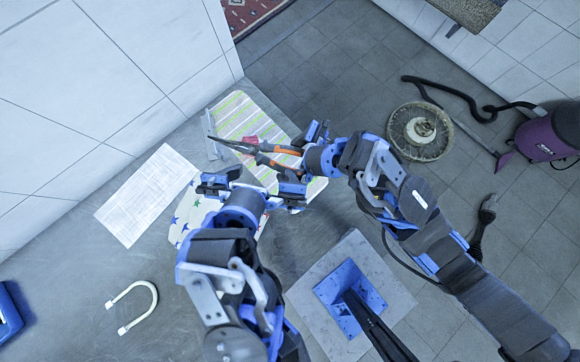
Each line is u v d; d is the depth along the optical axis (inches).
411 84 66.86
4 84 13.28
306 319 35.20
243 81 27.74
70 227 23.54
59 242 23.17
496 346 49.69
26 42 12.65
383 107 65.07
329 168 12.97
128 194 24.26
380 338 20.86
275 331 9.45
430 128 57.33
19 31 12.16
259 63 69.58
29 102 14.75
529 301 51.83
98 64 15.93
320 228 23.12
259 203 11.11
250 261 10.41
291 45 71.12
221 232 8.57
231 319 7.50
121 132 21.44
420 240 12.19
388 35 71.52
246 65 69.24
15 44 12.41
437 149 61.56
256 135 23.52
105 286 22.04
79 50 14.59
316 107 65.40
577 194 57.87
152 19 16.23
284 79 67.98
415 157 59.65
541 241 55.11
